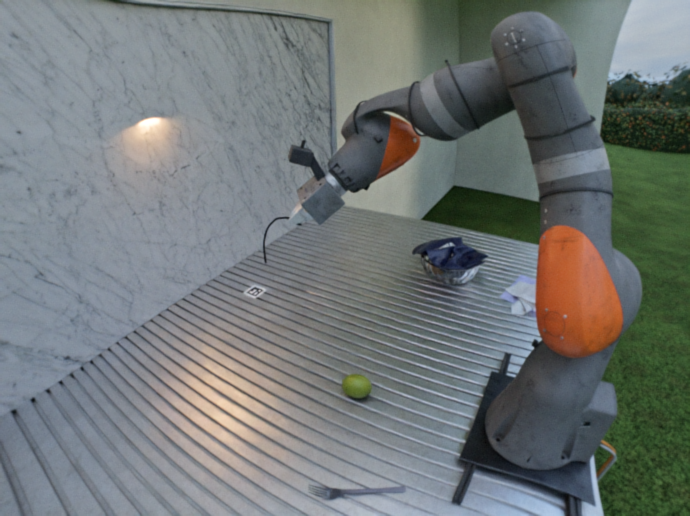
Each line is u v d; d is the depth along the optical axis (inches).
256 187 56.64
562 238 18.08
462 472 24.54
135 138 35.88
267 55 50.69
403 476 24.68
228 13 41.40
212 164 47.59
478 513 21.23
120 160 34.89
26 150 25.48
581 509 19.65
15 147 24.76
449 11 130.44
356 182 30.08
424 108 24.09
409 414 30.53
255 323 43.09
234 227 54.32
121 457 25.08
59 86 26.47
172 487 22.89
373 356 37.72
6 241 25.57
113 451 25.11
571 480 21.20
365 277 52.06
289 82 56.96
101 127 31.54
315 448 27.99
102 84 30.05
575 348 17.23
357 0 70.51
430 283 50.14
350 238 63.63
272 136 56.97
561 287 17.58
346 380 31.97
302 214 30.91
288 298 47.75
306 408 31.55
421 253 50.24
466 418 29.97
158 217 41.67
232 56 44.88
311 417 30.59
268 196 59.70
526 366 24.11
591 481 20.97
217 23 40.52
